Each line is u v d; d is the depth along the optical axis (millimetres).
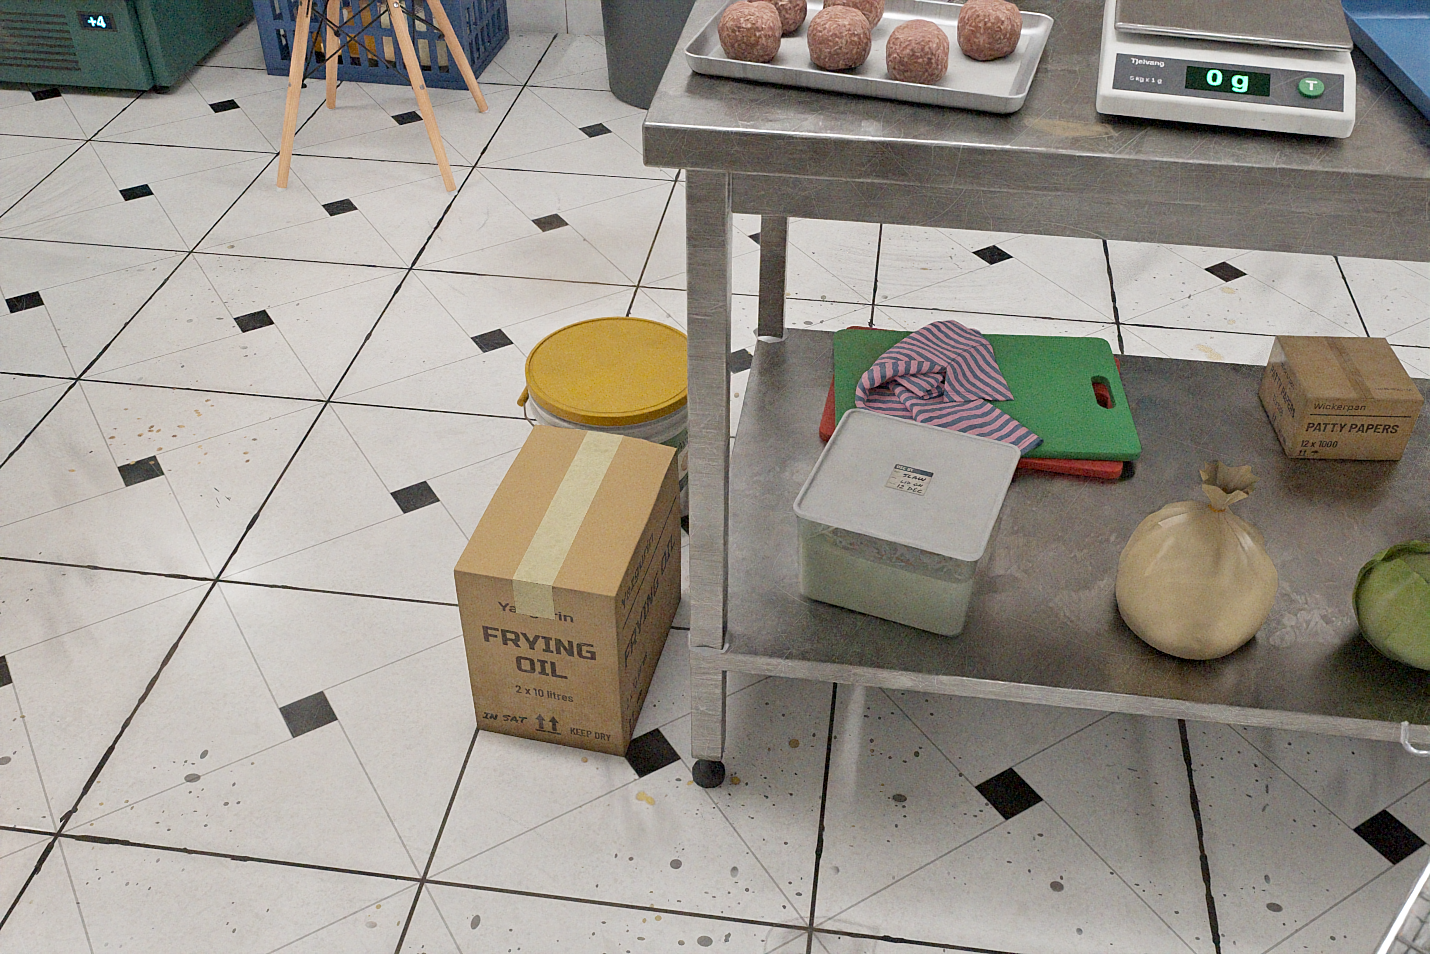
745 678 1846
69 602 1953
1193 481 1795
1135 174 1101
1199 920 1559
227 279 2651
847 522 1522
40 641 1893
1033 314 2567
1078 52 1257
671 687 1832
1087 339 2008
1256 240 1169
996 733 1773
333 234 2792
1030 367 1950
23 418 2296
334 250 2741
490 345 2476
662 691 1827
